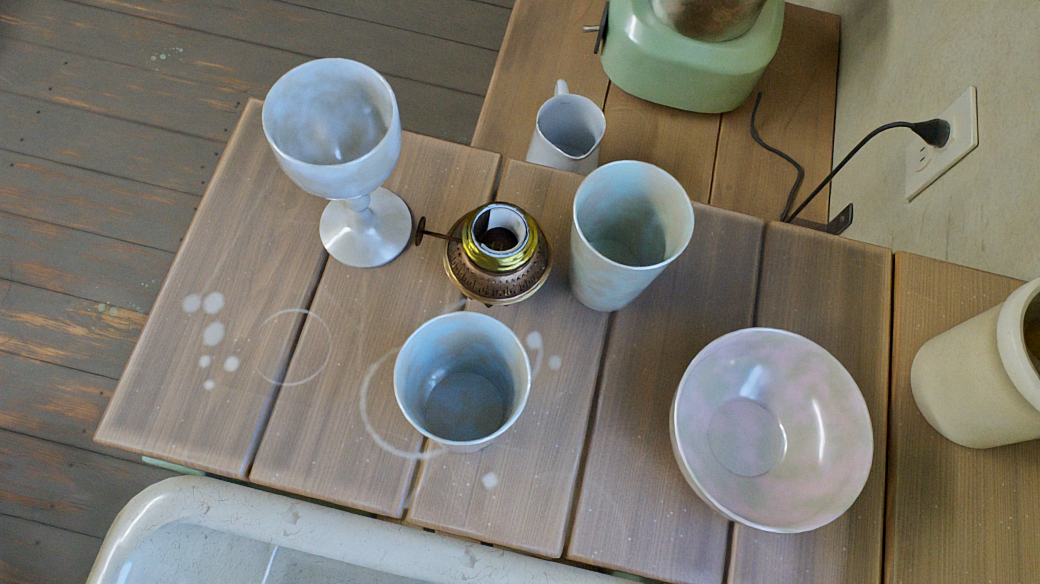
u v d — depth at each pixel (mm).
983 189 641
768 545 441
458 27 1701
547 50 1054
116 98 1553
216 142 1533
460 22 1707
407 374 382
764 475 448
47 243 1417
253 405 447
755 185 997
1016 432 420
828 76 1081
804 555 440
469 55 1673
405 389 378
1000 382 402
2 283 1379
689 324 491
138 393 443
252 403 447
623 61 964
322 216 495
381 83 382
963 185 675
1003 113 637
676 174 992
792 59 1087
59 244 1418
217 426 440
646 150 1003
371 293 480
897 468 465
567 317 486
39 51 1582
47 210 1443
